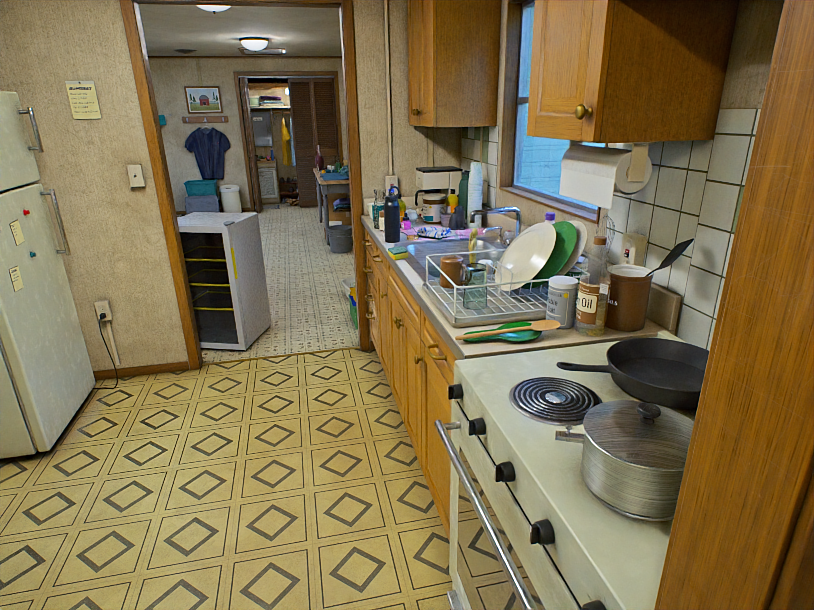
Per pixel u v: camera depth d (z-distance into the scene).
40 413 2.364
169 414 2.771
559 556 0.814
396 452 2.427
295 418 2.713
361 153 3.024
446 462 1.711
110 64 2.605
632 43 1.141
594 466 0.810
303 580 1.773
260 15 4.522
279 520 2.036
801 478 0.378
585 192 1.434
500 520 1.053
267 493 2.182
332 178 6.094
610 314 1.456
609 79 1.158
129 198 2.838
